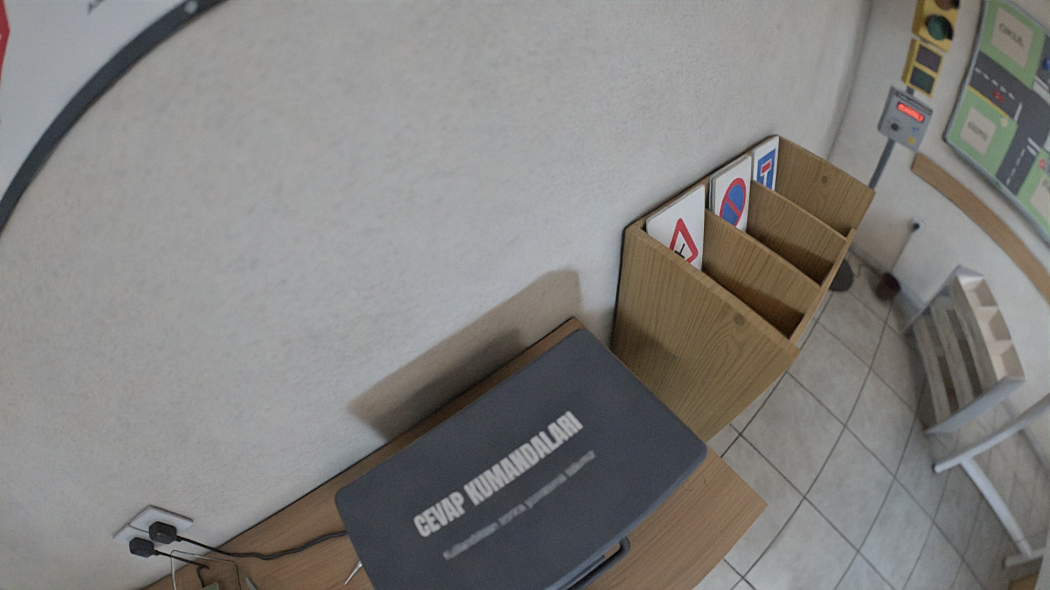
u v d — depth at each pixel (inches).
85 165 2.78
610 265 21.32
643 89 13.57
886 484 32.05
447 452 11.59
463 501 10.40
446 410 18.83
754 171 24.81
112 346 5.11
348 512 10.15
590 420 11.85
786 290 19.40
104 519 5.25
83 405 4.33
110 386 5.30
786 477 38.79
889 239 52.39
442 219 11.81
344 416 14.42
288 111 6.45
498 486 10.67
